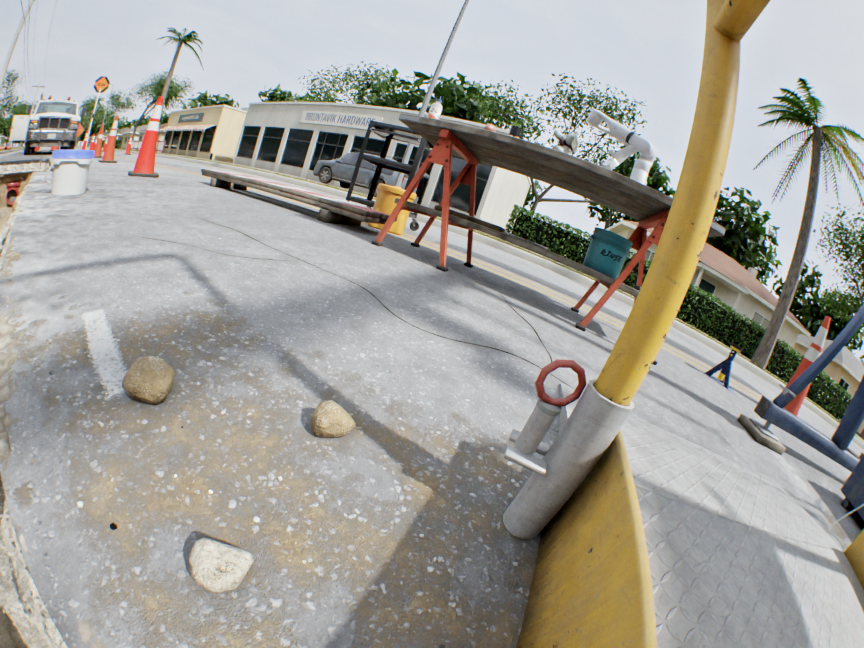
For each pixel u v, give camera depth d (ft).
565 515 0.942
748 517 1.027
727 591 0.575
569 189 6.216
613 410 0.818
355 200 10.432
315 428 1.198
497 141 4.764
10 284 0.853
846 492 1.370
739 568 0.674
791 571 0.564
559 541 0.854
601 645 0.339
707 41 0.489
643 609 0.328
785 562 0.635
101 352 1.009
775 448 2.567
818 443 2.314
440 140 5.209
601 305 4.834
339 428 1.227
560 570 0.714
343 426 1.238
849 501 1.236
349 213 6.867
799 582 0.476
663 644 0.435
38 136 10.424
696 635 0.434
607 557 0.546
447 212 5.502
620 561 0.490
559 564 0.746
